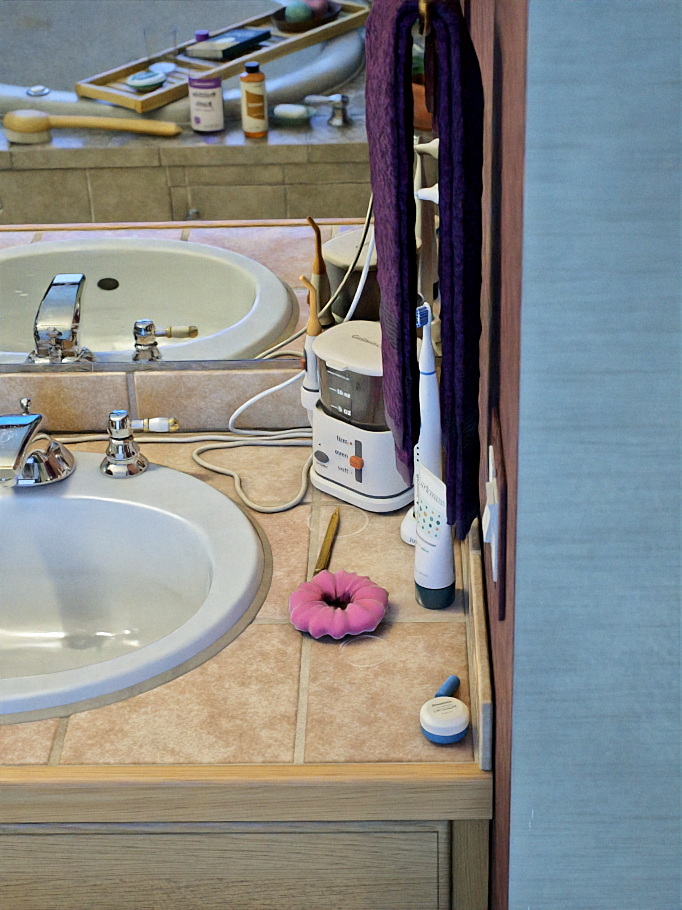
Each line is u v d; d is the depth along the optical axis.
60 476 1.852
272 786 1.461
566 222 1.026
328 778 1.459
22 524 1.843
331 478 1.827
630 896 1.292
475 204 1.299
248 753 1.491
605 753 1.225
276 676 1.581
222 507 1.797
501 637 1.322
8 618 1.860
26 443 1.773
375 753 1.485
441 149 1.258
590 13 0.963
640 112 0.991
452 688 1.543
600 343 1.065
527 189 1.016
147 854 1.526
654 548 1.138
